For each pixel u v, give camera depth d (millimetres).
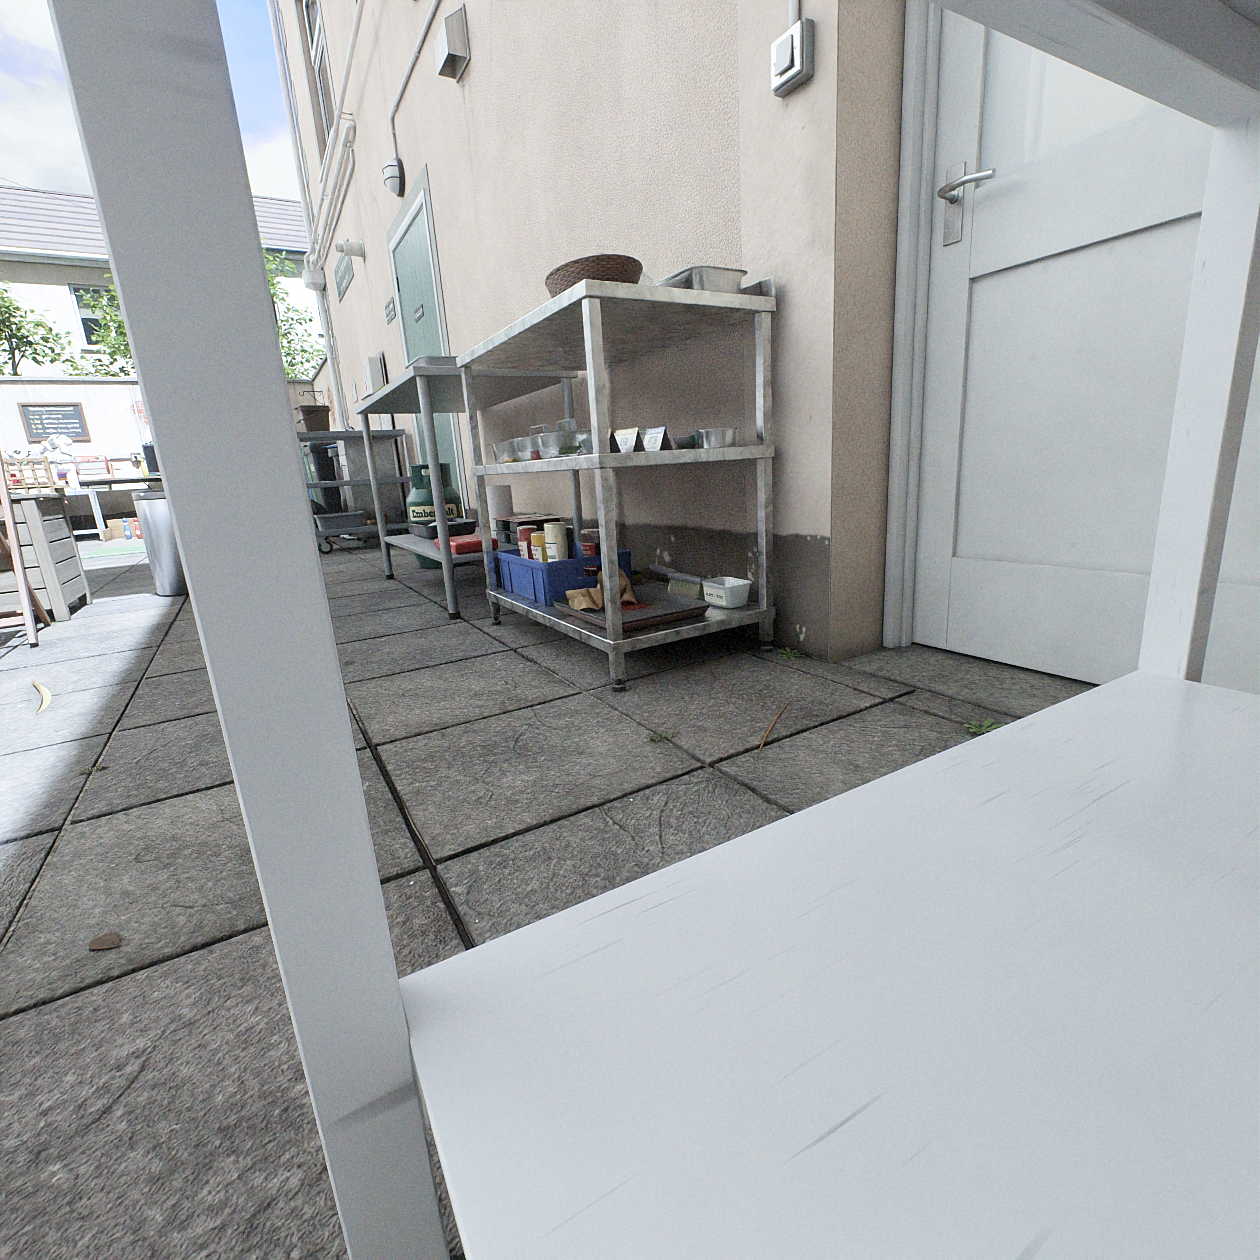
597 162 2061
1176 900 377
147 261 214
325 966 288
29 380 8005
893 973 337
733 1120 268
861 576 1586
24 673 1958
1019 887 396
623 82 1871
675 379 1914
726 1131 263
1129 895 383
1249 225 602
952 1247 221
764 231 1510
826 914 383
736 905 396
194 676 1804
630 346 1811
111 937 752
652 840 880
